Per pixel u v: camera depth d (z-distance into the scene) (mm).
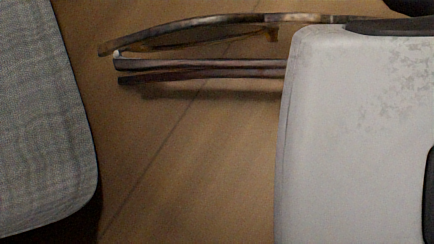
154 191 431
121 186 432
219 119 440
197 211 428
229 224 426
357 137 205
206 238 425
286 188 210
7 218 422
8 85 443
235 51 449
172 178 432
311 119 205
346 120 205
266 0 456
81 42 451
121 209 429
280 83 444
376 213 207
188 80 445
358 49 204
